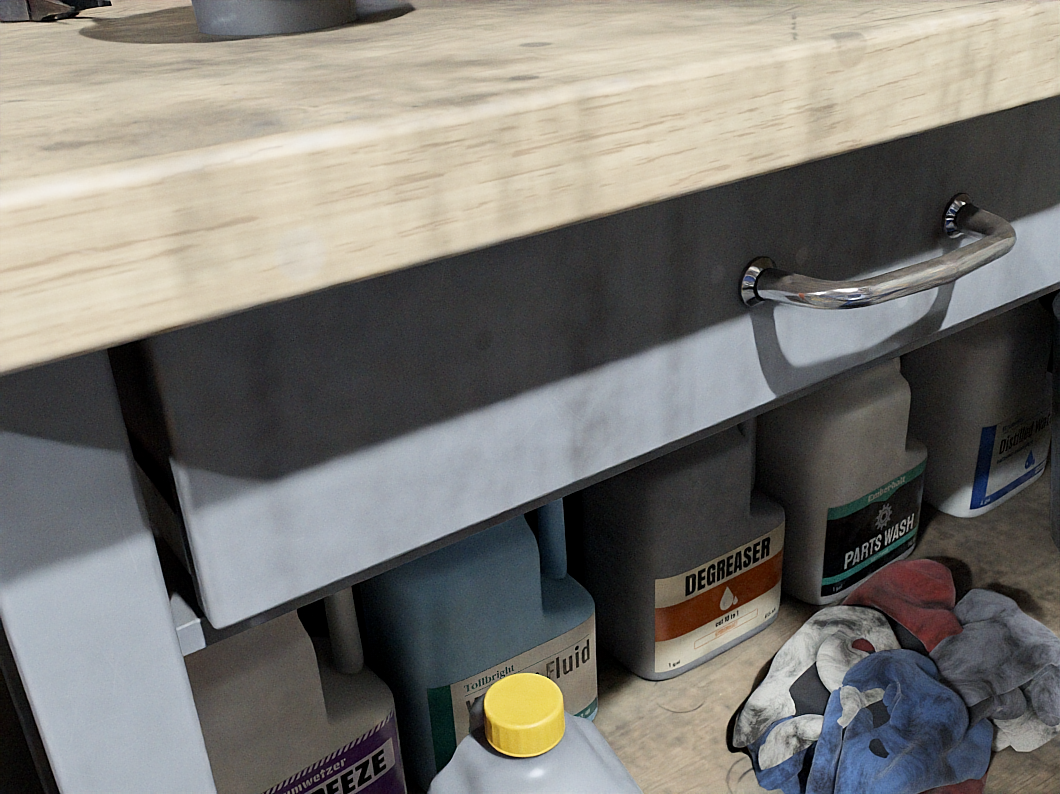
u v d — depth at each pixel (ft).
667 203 1.259
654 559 3.121
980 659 3.079
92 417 0.955
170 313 0.767
